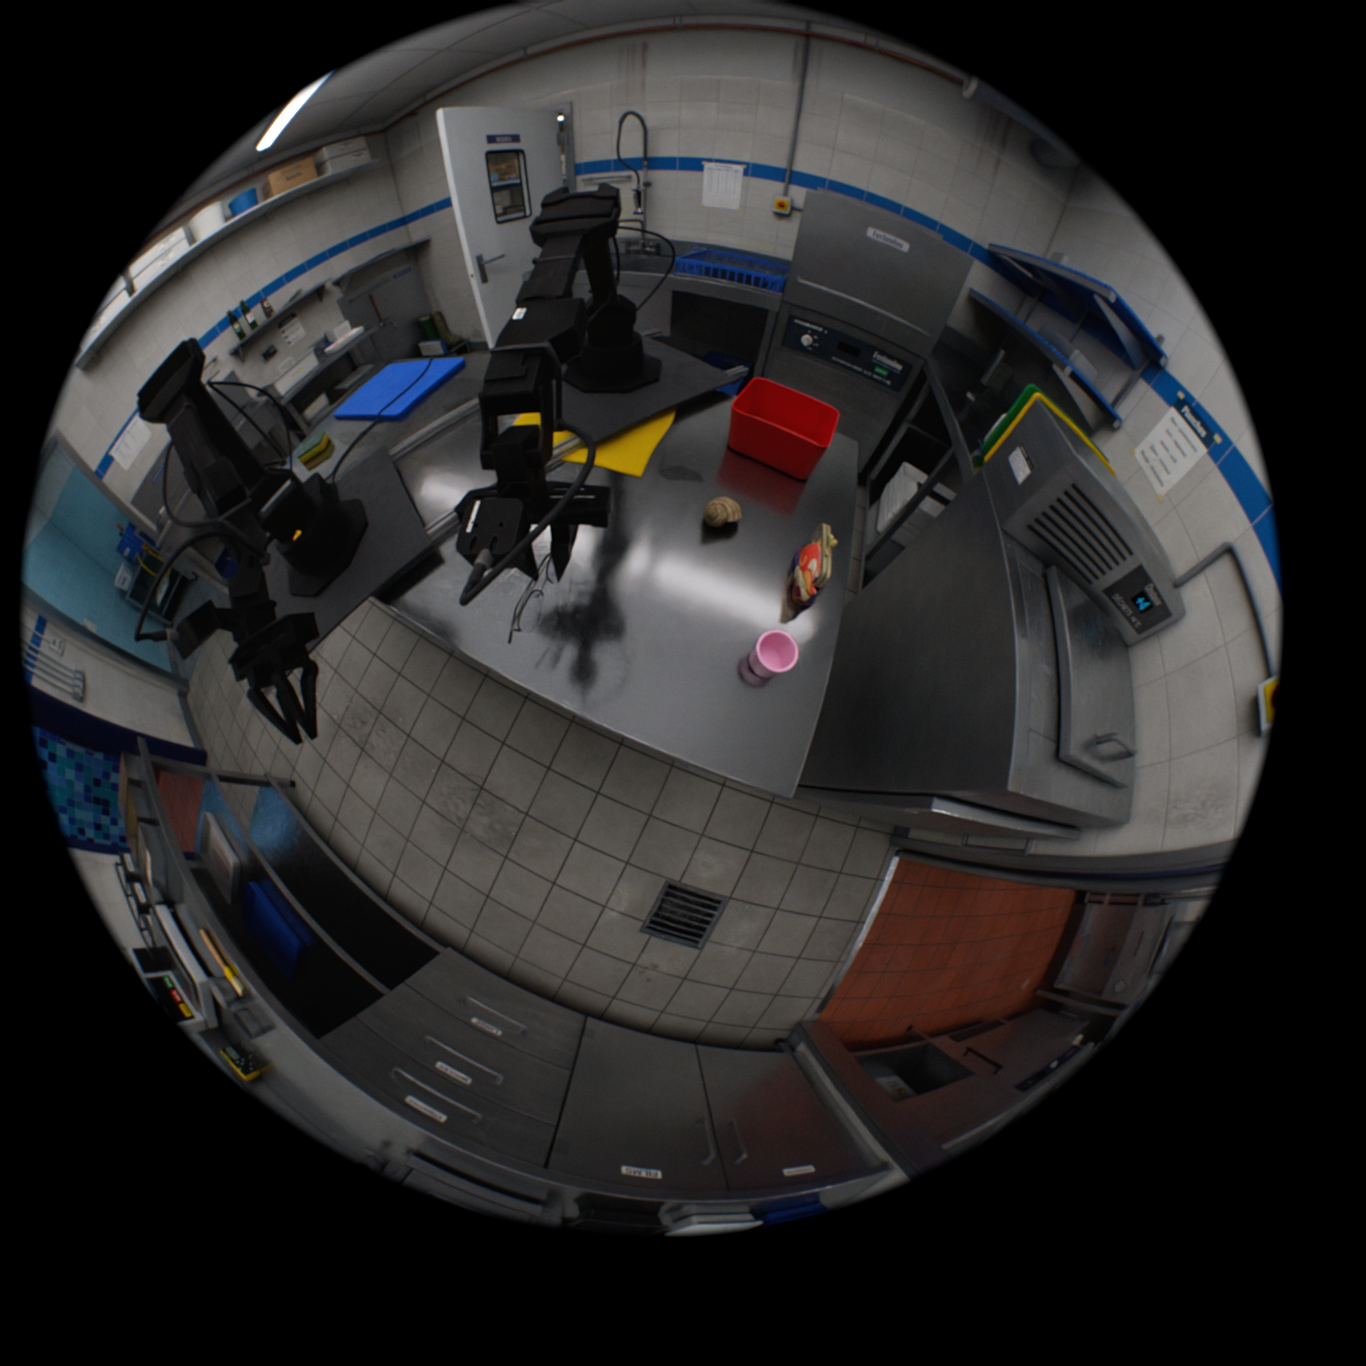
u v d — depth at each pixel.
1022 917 0.685
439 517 0.482
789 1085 0.335
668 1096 0.311
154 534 0.643
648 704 0.396
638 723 0.387
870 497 1.480
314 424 1.433
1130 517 0.190
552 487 0.322
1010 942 0.629
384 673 1.283
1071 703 0.256
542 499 0.305
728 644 0.427
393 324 1.750
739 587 0.460
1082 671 0.271
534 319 0.217
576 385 0.605
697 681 0.408
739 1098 0.299
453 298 1.989
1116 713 0.233
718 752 0.374
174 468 0.670
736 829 1.086
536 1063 0.355
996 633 0.373
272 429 1.346
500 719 1.235
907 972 0.720
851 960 0.803
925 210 0.551
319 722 1.161
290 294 0.854
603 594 0.453
